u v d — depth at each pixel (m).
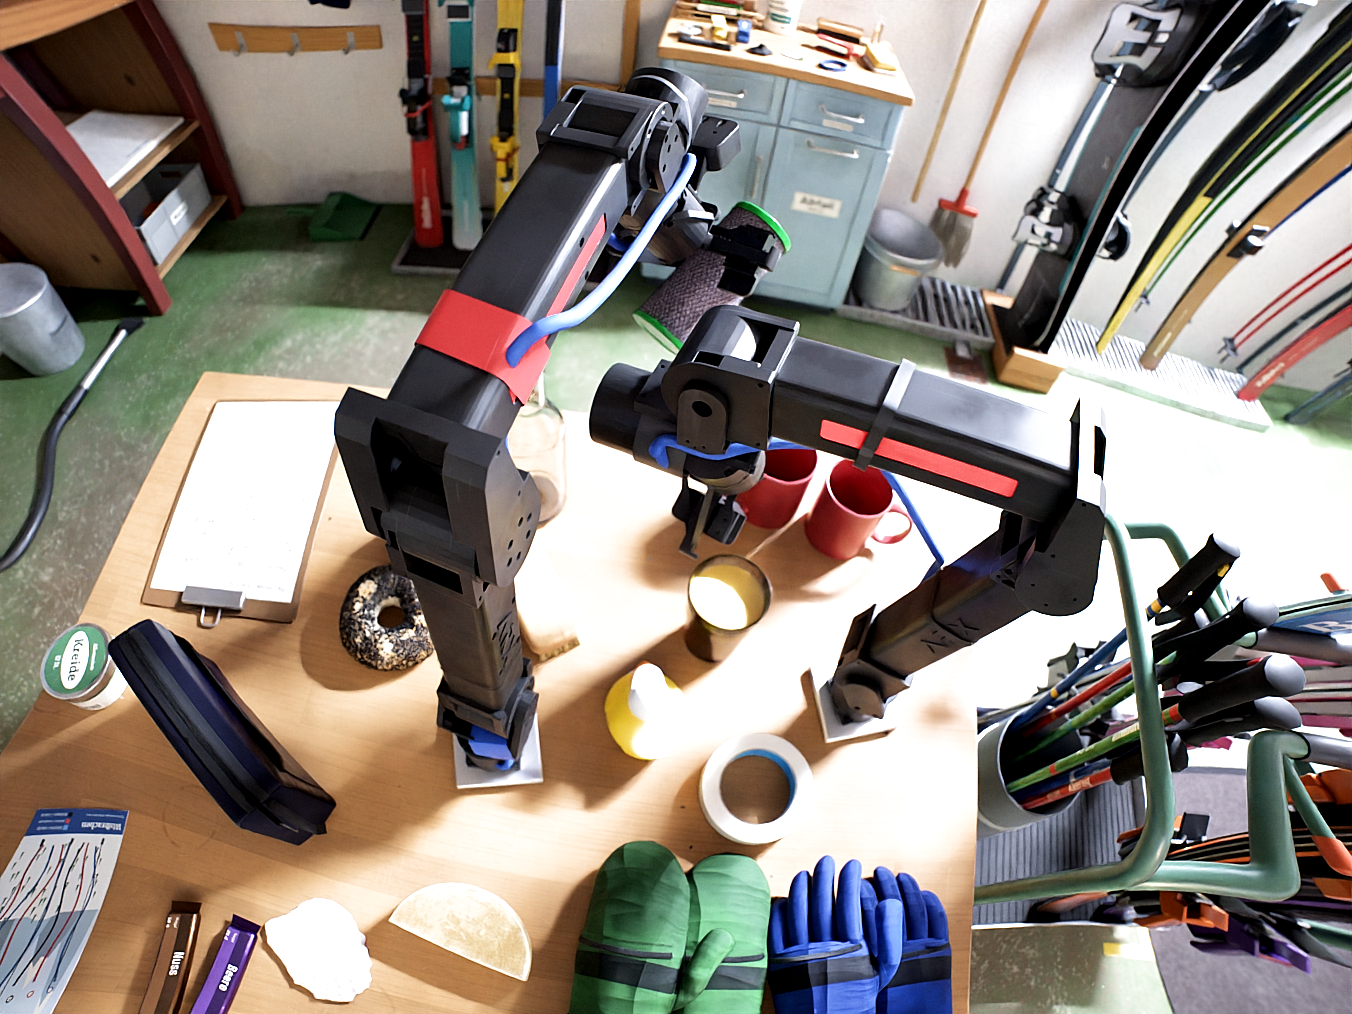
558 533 0.823
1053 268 1.852
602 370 1.968
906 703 0.743
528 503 0.381
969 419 0.376
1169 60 1.265
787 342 0.416
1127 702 1.546
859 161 1.622
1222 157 1.575
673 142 0.405
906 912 0.596
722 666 0.754
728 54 1.412
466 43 1.646
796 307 2.159
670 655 0.756
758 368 0.403
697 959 0.516
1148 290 2.003
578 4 1.659
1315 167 1.562
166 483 0.815
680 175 0.456
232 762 0.506
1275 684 0.412
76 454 1.700
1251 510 1.943
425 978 0.559
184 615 0.724
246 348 1.944
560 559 0.806
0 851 0.570
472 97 1.784
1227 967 1.224
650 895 0.564
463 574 0.376
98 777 0.613
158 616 0.719
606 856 0.642
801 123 1.552
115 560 0.749
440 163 2.197
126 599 0.724
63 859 0.569
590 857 0.640
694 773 0.692
